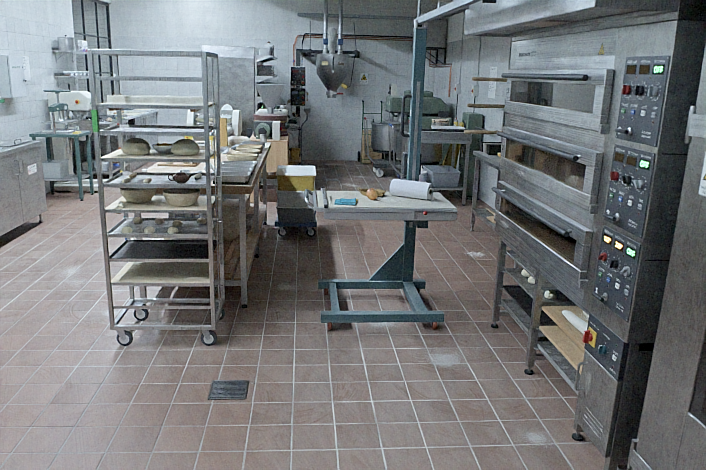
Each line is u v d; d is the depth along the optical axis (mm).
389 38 11073
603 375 2516
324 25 10489
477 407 3097
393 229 6604
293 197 6057
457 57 9621
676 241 1996
